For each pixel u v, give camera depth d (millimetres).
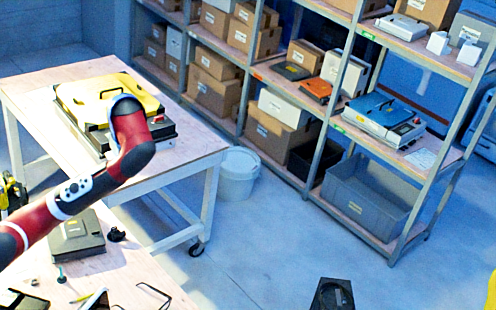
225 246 3156
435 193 3916
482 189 4051
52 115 2553
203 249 3033
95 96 2416
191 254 3006
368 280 3109
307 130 3676
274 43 3745
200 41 3902
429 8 2783
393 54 4522
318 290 2731
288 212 3492
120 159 1318
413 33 2662
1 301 1674
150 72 4565
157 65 4653
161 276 1885
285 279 3018
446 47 2639
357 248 3314
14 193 2322
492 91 4187
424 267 3268
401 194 3487
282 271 3064
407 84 4511
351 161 3595
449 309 3022
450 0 2692
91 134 2258
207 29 3960
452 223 3660
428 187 2820
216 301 2820
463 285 3194
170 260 3003
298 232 3351
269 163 3753
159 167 2354
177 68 4424
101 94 2389
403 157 2945
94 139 2246
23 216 1382
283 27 6059
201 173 3687
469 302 3089
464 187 4037
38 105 2604
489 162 4387
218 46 3760
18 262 1839
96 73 2946
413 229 3390
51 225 1419
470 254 3429
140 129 1327
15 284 1765
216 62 3930
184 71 4225
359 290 3036
